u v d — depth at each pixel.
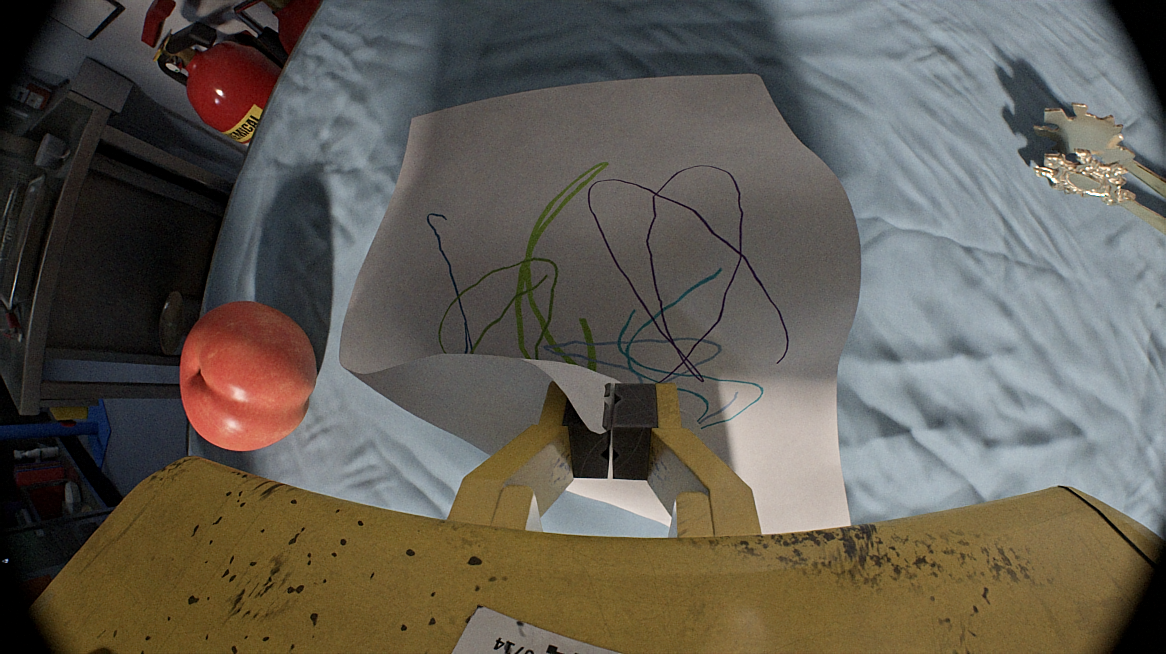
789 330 0.125
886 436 0.151
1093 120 0.106
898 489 0.146
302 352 0.185
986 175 0.149
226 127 0.488
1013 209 0.144
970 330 0.146
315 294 0.222
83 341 0.814
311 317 0.220
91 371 1.879
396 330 0.169
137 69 0.507
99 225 0.818
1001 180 0.147
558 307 0.130
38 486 1.290
